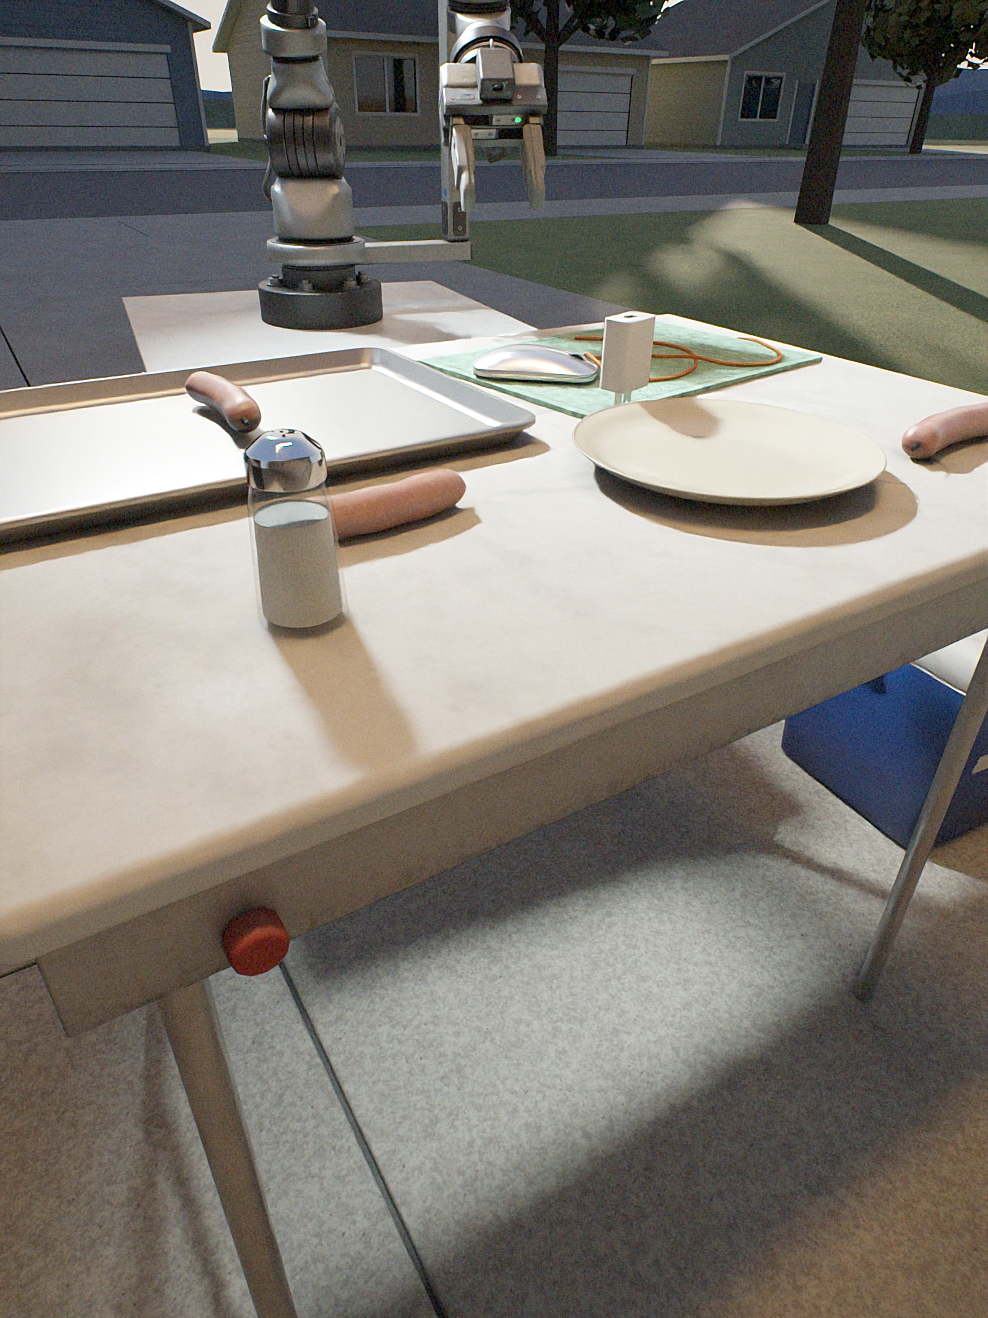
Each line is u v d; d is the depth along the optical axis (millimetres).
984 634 1068
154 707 334
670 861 1189
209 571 433
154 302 1286
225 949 298
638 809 1278
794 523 495
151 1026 964
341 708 335
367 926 1087
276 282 1153
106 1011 288
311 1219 798
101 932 272
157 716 329
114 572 431
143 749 312
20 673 353
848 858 1199
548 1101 897
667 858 1194
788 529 488
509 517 497
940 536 482
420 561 446
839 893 1144
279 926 300
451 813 336
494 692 346
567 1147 857
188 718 328
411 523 488
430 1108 889
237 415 589
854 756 1244
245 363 727
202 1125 401
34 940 252
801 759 1351
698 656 373
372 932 1079
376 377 752
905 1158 852
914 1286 759
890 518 503
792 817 1268
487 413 649
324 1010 984
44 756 308
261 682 349
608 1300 747
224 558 446
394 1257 772
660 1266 769
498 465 571
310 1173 833
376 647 374
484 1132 869
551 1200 815
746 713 420
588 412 661
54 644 372
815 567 447
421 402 689
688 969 1038
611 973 1032
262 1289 494
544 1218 801
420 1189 822
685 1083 916
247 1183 436
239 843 278
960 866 1189
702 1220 802
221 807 286
